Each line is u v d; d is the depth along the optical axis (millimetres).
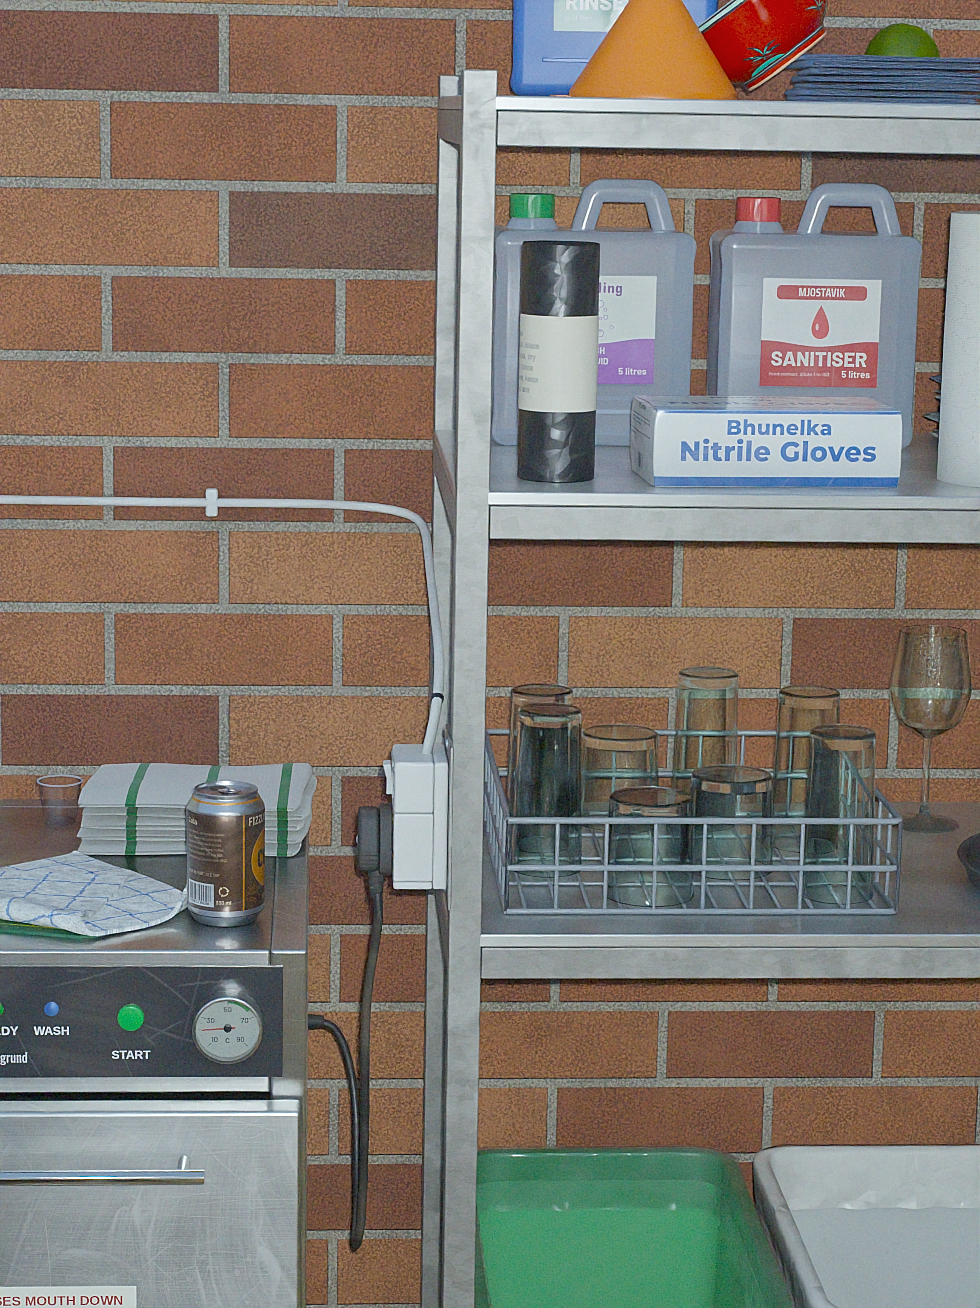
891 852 2614
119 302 2721
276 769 2640
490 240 2216
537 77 2501
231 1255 2274
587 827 2684
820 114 2212
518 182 2722
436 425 2676
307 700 2812
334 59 2688
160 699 2803
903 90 2424
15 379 2730
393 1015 2885
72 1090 2273
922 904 2444
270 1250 2275
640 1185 2820
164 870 2488
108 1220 2262
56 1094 2764
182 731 2811
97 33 2669
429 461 2771
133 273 2717
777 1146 2832
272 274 2725
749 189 2737
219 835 2297
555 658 2819
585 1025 2900
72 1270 2268
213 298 2726
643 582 2809
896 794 2870
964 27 2718
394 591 2795
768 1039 2915
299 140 2701
